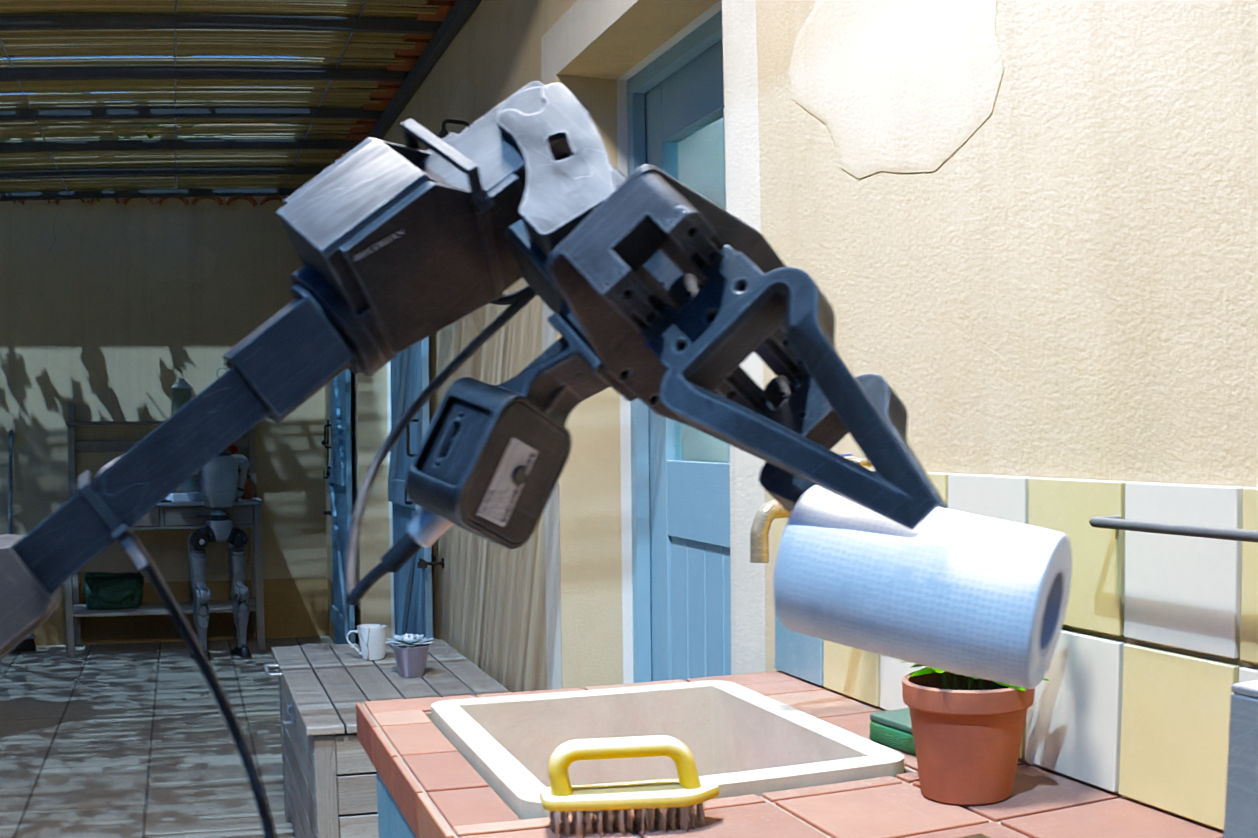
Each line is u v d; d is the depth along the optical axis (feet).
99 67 14.528
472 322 12.719
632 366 1.377
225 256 25.005
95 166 20.287
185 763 15.346
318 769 9.628
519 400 1.407
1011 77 4.472
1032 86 4.358
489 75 12.037
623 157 10.091
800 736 4.957
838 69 5.664
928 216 5.026
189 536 22.724
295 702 10.490
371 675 11.717
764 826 3.789
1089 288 4.111
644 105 10.013
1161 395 3.794
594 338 1.312
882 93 5.311
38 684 19.958
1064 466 4.251
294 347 1.412
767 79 6.377
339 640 22.286
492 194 1.471
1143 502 3.825
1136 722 3.837
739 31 6.676
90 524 1.341
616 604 10.059
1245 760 1.218
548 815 3.945
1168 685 3.705
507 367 11.400
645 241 1.197
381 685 11.251
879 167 5.363
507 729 5.462
